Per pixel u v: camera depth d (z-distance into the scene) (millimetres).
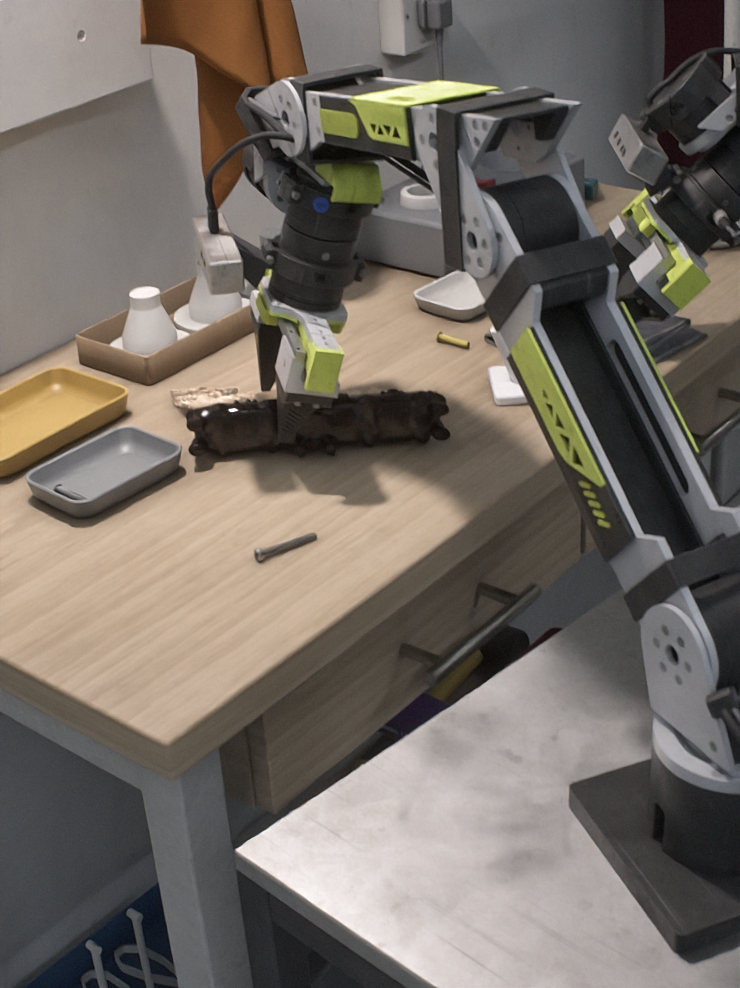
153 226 1496
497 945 834
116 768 1037
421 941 840
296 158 1142
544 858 893
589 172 2119
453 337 1380
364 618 1043
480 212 890
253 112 1129
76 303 1443
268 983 953
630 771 933
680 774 832
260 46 1316
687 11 1991
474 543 1131
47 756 1564
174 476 1201
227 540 1113
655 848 871
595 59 2059
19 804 1548
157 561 1093
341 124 1017
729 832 831
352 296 1496
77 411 1303
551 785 950
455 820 928
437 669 1099
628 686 1033
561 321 927
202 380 1350
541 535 1255
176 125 1484
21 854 1568
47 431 1273
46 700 982
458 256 925
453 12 1784
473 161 890
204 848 1018
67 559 1102
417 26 1683
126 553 1105
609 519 858
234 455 1225
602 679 1042
